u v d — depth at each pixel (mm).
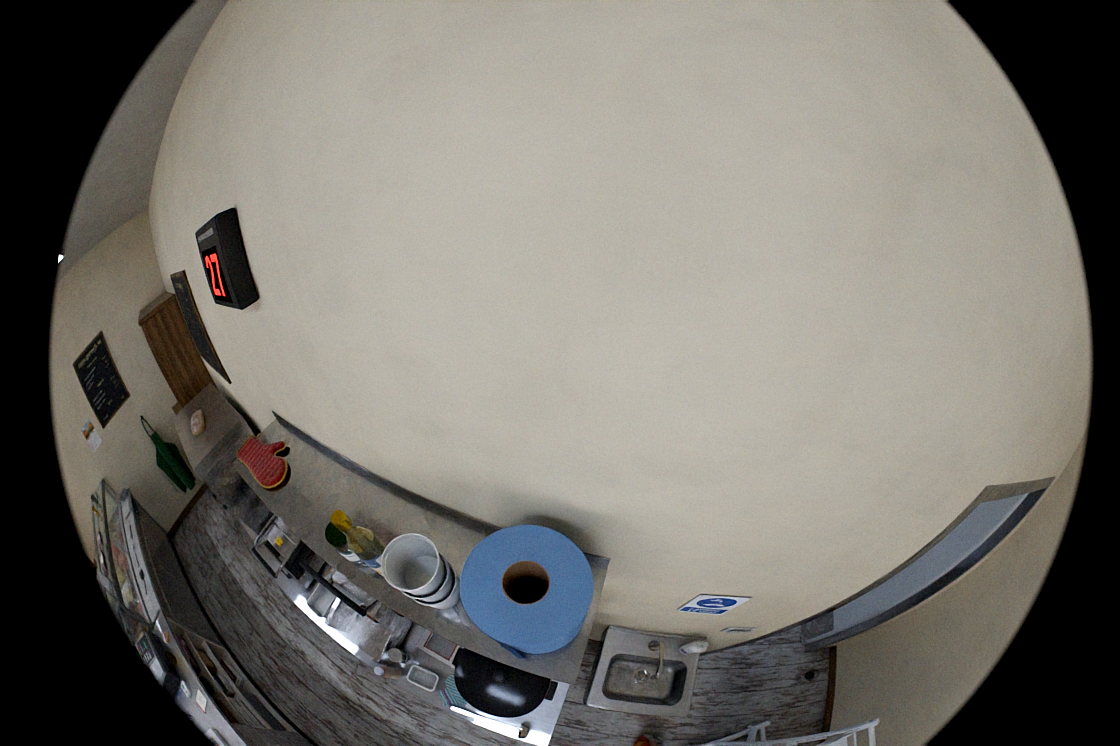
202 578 1031
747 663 1288
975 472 205
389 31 156
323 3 115
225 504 925
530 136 208
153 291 1097
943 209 115
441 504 667
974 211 91
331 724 645
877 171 135
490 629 321
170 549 892
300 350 500
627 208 223
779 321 234
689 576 559
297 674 874
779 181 175
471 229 267
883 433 250
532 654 430
